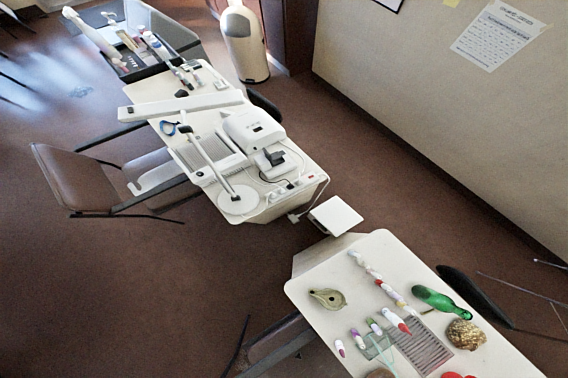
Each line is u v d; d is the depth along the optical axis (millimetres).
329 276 666
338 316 625
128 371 1178
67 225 1490
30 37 2250
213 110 917
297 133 1751
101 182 916
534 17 701
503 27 772
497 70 874
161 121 880
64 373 1179
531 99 855
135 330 1250
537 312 1256
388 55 1206
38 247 1436
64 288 1339
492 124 1037
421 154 1559
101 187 891
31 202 1557
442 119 1228
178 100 491
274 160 754
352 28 1263
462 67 964
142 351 1211
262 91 1925
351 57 1426
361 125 1772
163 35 1152
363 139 1720
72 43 2205
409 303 635
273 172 749
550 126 869
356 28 1242
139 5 1071
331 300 636
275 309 1280
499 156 1122
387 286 589
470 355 586
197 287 1331
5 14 2264
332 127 1768
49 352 1216
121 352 1211
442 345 596
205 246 1423
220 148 779
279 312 1274
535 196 1125
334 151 1682
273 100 1884
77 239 1452
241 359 1191
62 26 2311
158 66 983
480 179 1318
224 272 1362
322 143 1711
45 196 1573
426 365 601
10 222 1503
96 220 1500
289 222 1476
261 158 682
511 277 1328
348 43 1363
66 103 1904
